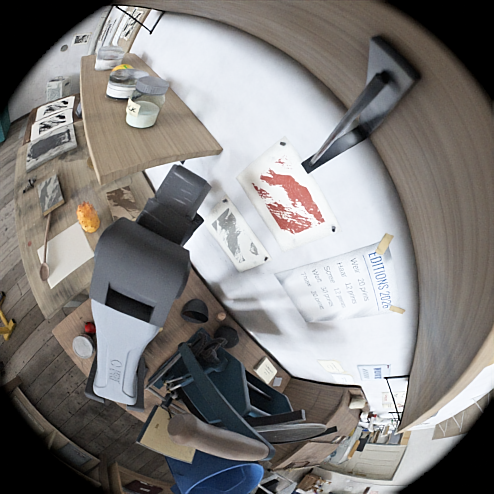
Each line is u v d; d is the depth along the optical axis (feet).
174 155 0.747
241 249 1.502
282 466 0.878
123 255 0.279
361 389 1.722
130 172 0.598
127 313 0.307
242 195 1.188
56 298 0.741
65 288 0.852
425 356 0.380
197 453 1.319
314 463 1.141
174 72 0.764
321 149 0.486
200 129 0.948
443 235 0.190
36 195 0.634
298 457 1.025
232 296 2.136
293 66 0.472
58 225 0.894
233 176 1.137
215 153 1.026
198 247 1.968
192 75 0.742
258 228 1.272
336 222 0.886
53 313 0.680
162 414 0.939
